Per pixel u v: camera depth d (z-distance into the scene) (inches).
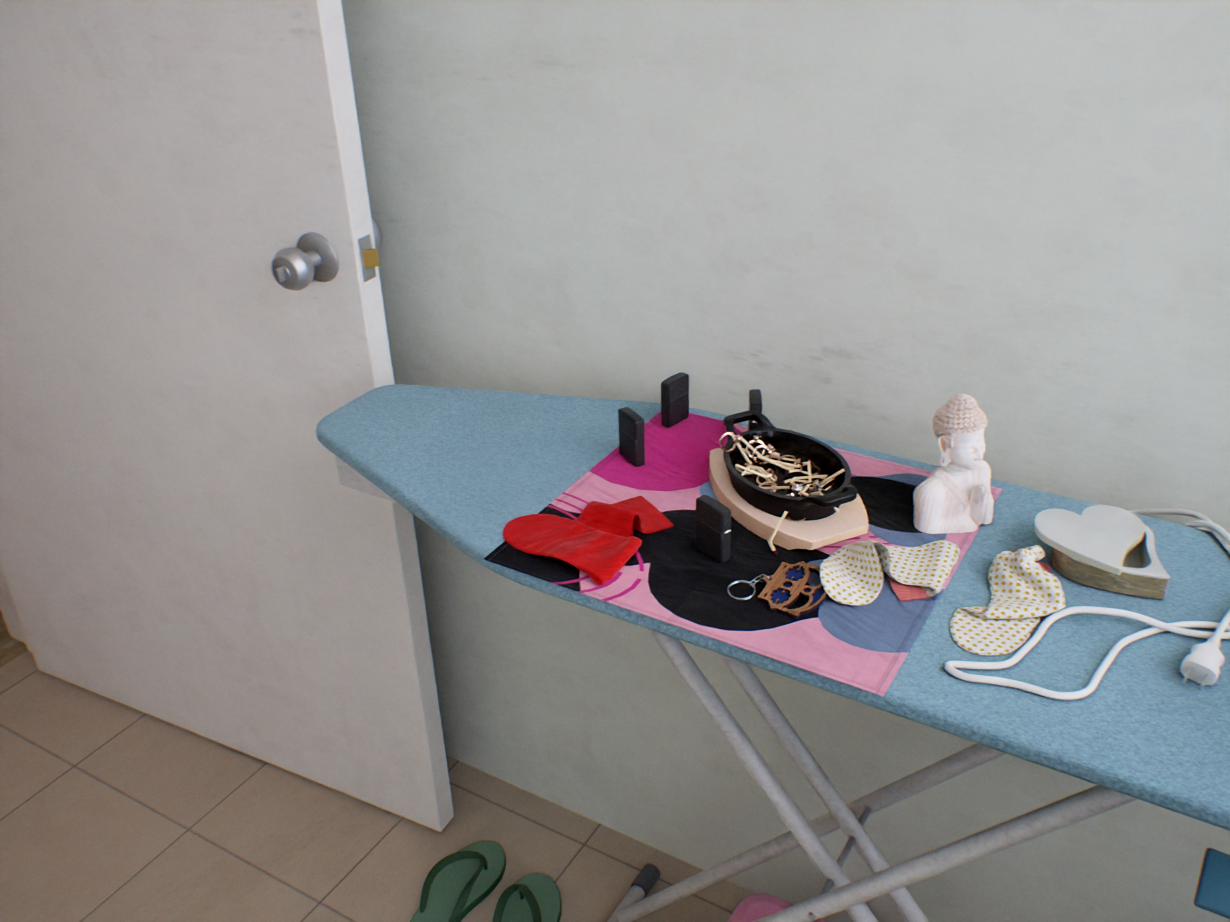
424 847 73.38
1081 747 33.25
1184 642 37.30
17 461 76.70
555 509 45.31
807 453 46.40
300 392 60.80
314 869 72.04
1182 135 39.51
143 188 59.10
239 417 64.05
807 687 59.99
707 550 42.09
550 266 56.43
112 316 65.06
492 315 59.86
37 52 58.06
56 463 74.65
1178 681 35.65
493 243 57.67
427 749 70.47
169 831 75.04
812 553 42.22
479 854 70.24
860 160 45.87
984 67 41.88
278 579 69.40
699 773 67.47
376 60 56.35
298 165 53.64
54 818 76.26
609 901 69.40
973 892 60.33
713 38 46.80
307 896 70.24
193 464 67.99
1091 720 34.22
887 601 39.56
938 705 34.95
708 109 48.31
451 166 56.87
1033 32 40.51
